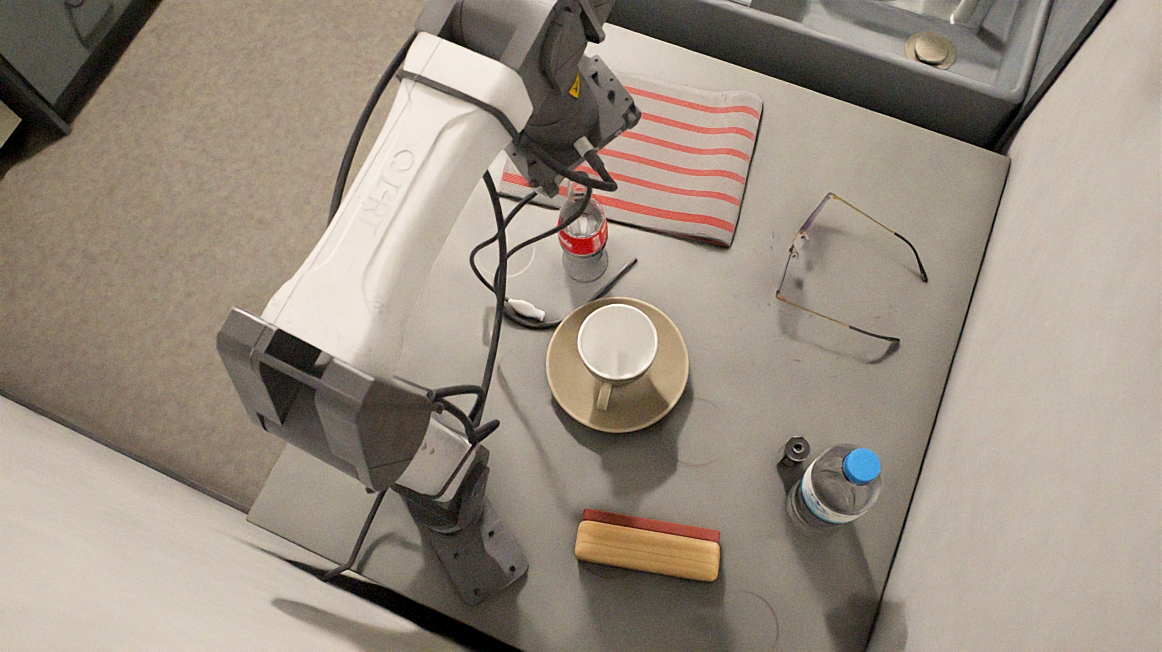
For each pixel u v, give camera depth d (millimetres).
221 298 1957
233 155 2091
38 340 1935
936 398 903
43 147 2119
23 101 2024
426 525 831
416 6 2234
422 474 656
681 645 825
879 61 1038
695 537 841
